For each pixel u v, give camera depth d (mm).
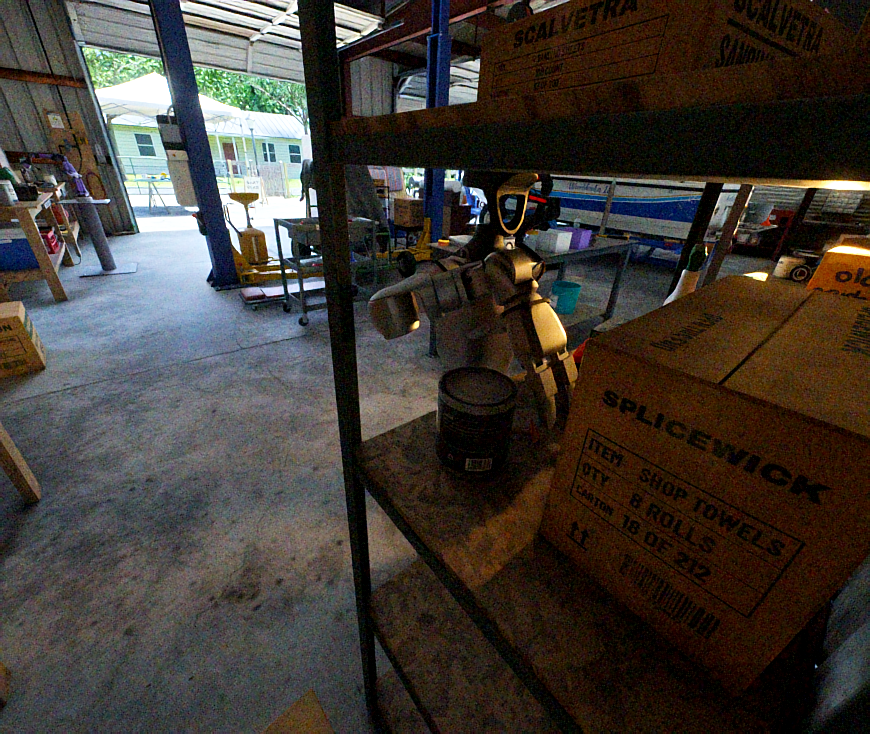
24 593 1193
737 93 129
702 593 299
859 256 1176
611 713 294
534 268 849
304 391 2323
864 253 1200
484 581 385
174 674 1022
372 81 8668
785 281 1660
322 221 401
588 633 345
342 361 463
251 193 4708
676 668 323
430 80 4966
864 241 2551
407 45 8378
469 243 765
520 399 699
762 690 312
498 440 486
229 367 2555
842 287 1219
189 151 3537
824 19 313
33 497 1492
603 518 354
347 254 443
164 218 8734
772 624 267
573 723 297
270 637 1111
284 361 2665
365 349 2895
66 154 5986
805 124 116
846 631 1027
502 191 675
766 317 390
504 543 425
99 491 1567
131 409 2085
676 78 141
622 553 349
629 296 4508
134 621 1134
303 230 2936
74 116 5884
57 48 5651
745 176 131
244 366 2576
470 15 5368
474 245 753
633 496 322
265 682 1014
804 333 353
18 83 5550
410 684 630
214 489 1602
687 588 308
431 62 4935
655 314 385
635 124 152
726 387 251
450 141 233
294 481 1661
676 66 257
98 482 1610
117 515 1466
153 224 7884
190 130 3483
